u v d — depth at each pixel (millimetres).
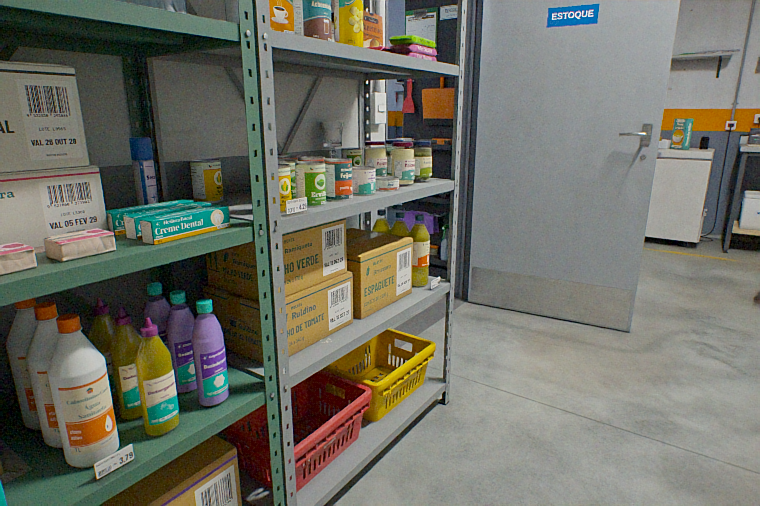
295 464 1275
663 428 1800
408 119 3192
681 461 1626
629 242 2494
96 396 827
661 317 2805
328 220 1177
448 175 3116
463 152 2856
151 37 941
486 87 2656
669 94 4605
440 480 1542
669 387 2075
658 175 4257
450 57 2932
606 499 1464
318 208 1183
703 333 2597
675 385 2091
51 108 805
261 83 943
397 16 6043
